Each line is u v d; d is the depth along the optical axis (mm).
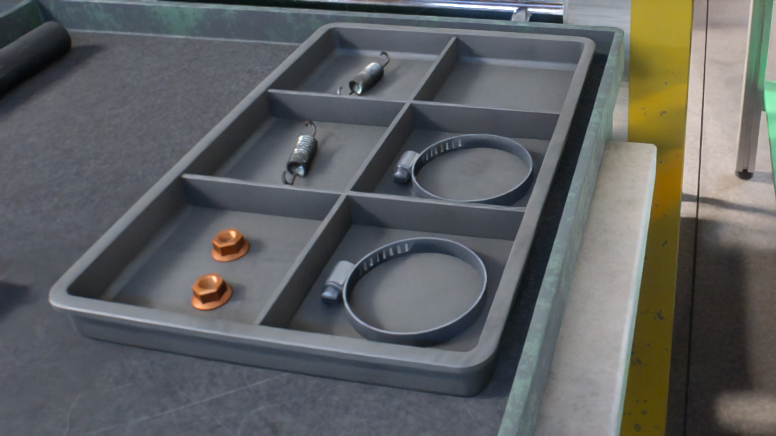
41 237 367
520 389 266
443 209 365
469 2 589
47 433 269
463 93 492
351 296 334
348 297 330
